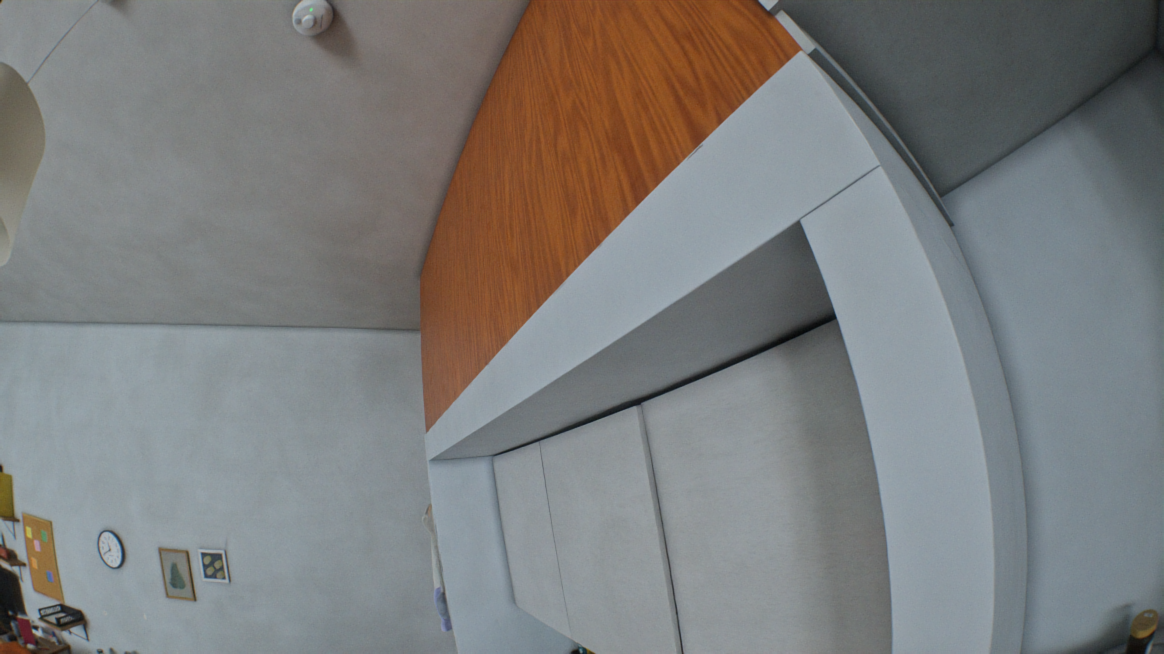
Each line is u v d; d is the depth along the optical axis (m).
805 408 0.561
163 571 1.257
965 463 0.158
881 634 0.386
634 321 0.441
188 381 1.774
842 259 0.238
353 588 1.933
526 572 1.515
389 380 2.530
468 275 1.118
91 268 1.006
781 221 0.281
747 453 0.653
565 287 0.582
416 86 1.015
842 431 0.503
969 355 0.188
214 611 1.376
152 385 1.604
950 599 0.146
